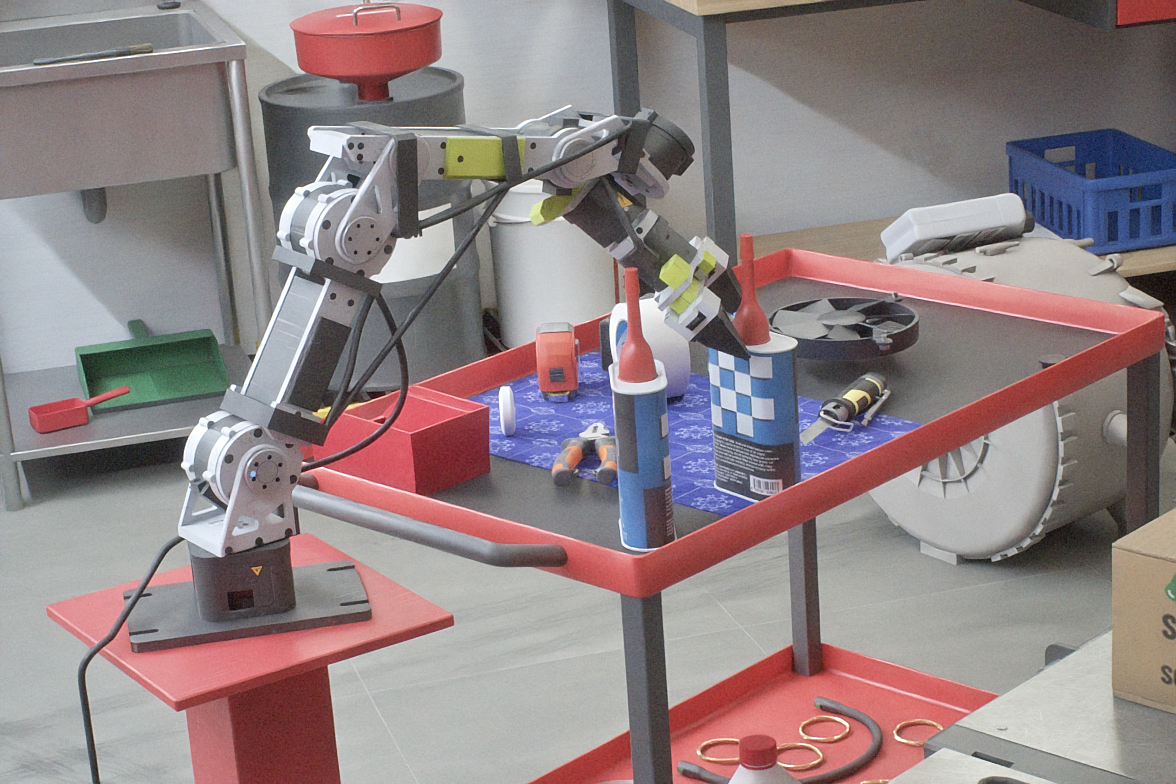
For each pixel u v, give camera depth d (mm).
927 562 4409
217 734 2375
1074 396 4156
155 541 4727
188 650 2301
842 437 2731
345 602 2356
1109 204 5350
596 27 5496
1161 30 5859
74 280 5355
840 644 4117
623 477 2457
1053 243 4381
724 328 2464
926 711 3347
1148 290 5795
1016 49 5776
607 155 2454
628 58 5457
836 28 5644
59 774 3856
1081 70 5835
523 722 3923
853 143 5738
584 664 4106
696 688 3997
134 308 5408
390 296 5027
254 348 5505
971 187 5849
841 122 5715
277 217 5098
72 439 4941
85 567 4628
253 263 4905
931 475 4377
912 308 2959
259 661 2269
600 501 2604
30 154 4750
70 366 5380
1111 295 4276
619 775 3232
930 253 4311
